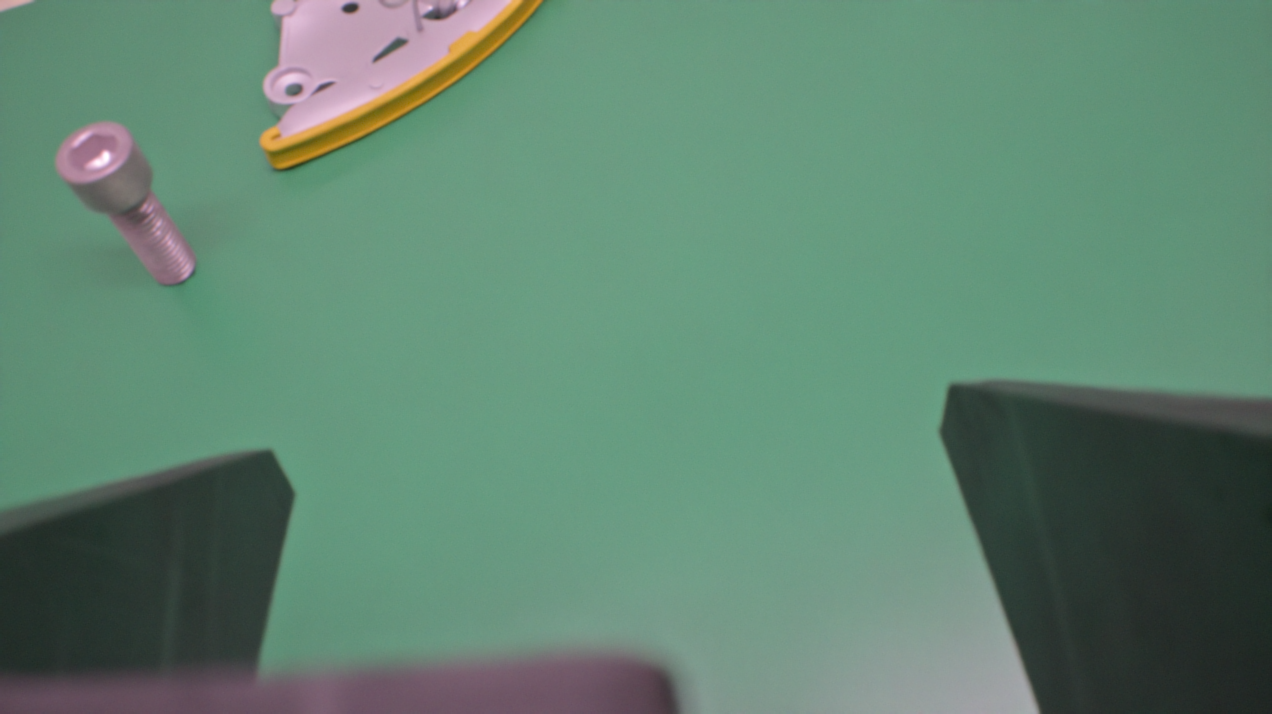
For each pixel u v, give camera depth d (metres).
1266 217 0.251
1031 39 0.285
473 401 0.227
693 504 0.213
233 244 0.250
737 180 0.258
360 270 0.246
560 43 0.285
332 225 0.253
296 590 0.204
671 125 0.269
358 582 0.205
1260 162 0.261
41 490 0.216
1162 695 0.076
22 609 0.073
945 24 0.288
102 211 0.211
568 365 0.231
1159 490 0.075
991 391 0.112
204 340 0.236
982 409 0.116
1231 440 0.064
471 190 0.258
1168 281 0.241
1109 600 0.085
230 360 0.233
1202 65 0.280
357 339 0.235
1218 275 0.242
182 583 0.100
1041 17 0.290
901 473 0.216
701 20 0.290
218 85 0.280
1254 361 0.229
